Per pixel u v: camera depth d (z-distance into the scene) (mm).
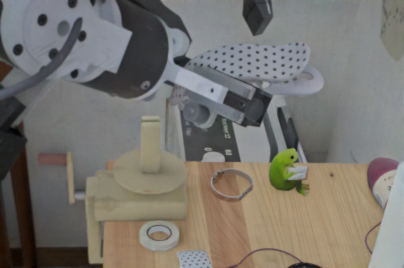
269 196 940
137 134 1631
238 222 890
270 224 895
